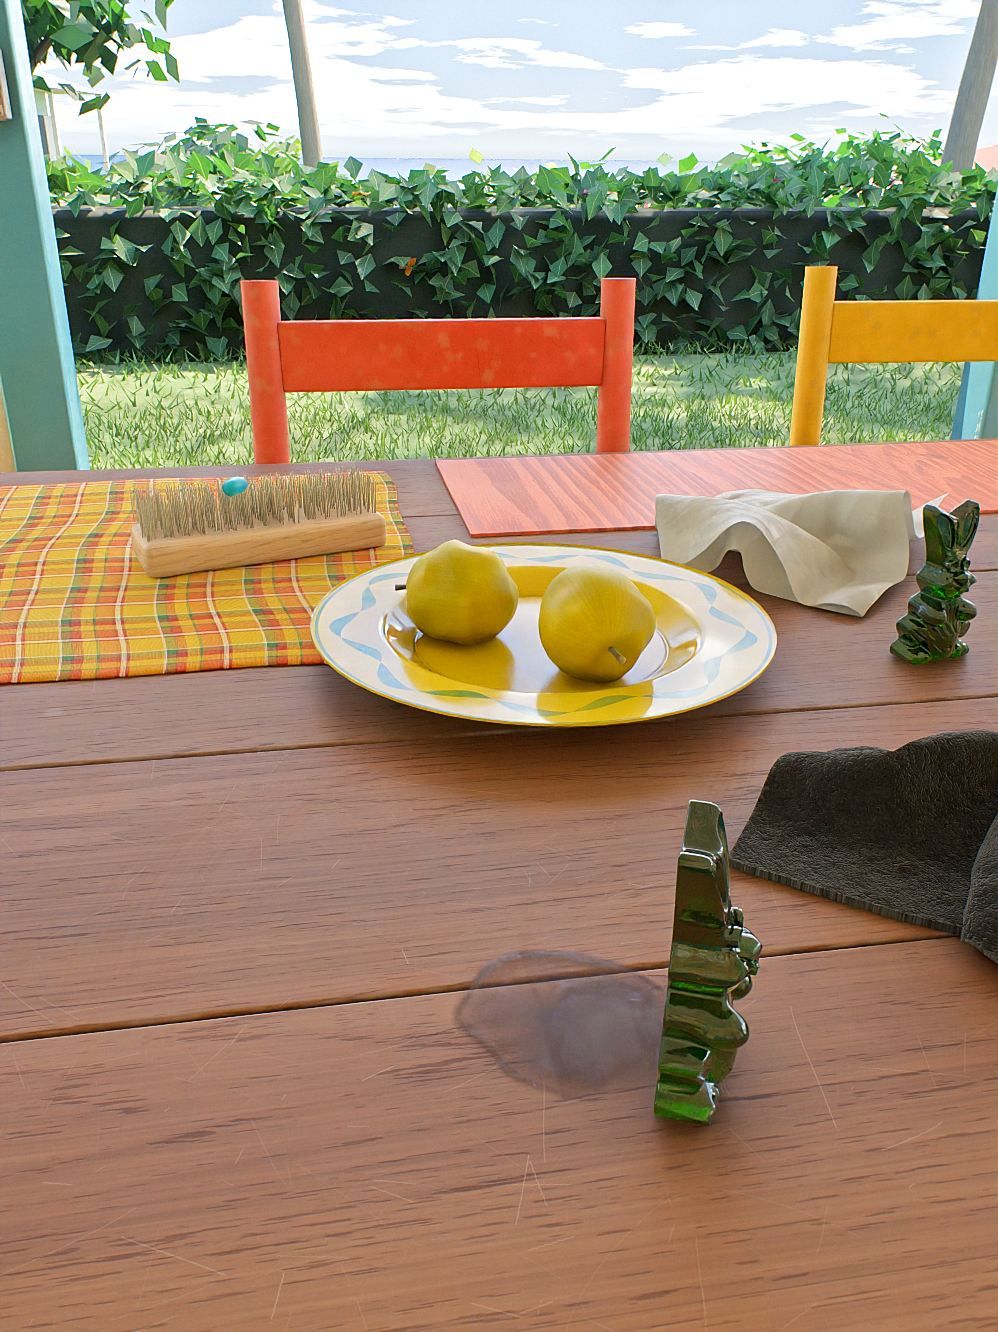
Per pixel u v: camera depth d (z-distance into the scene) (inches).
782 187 245.71
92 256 227.88
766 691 23.43
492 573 23.99
